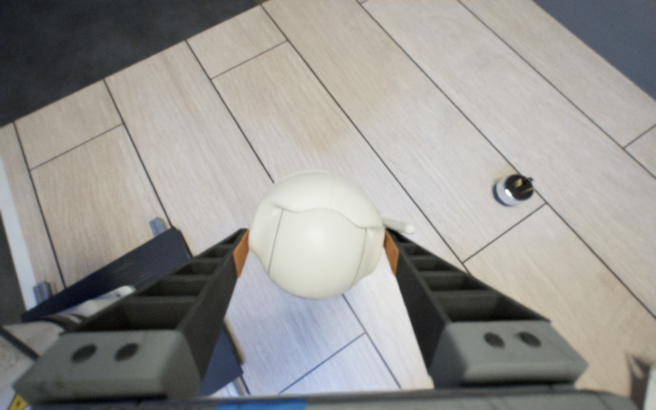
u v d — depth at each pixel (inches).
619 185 19.67
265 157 21.14
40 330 10.85
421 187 20.04
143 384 2.23
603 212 19.11
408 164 20.63
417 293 3.54
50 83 64.73
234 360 16.00
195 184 20.61
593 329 16.90
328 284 4.25
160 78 23.76
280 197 4.26
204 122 22.27
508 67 23.10
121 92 23.42
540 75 22.76
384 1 25.81
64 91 63.90
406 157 20.81
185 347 2.67
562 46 23.62
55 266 19.01
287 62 23.91
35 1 73.35
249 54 24.30
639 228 18.70
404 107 22.18
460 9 25.24
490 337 2.59
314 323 17.44
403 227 4.21
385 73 23.26
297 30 25.01
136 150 21.65
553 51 23.48
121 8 71.66
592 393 2.10
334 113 22.19
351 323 17.38
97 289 17.45
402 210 19.55
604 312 17.17
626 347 16.55
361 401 2.00
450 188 19.96
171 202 20.22
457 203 19.60
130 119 22.55
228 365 15.93
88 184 20.86
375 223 4.48
